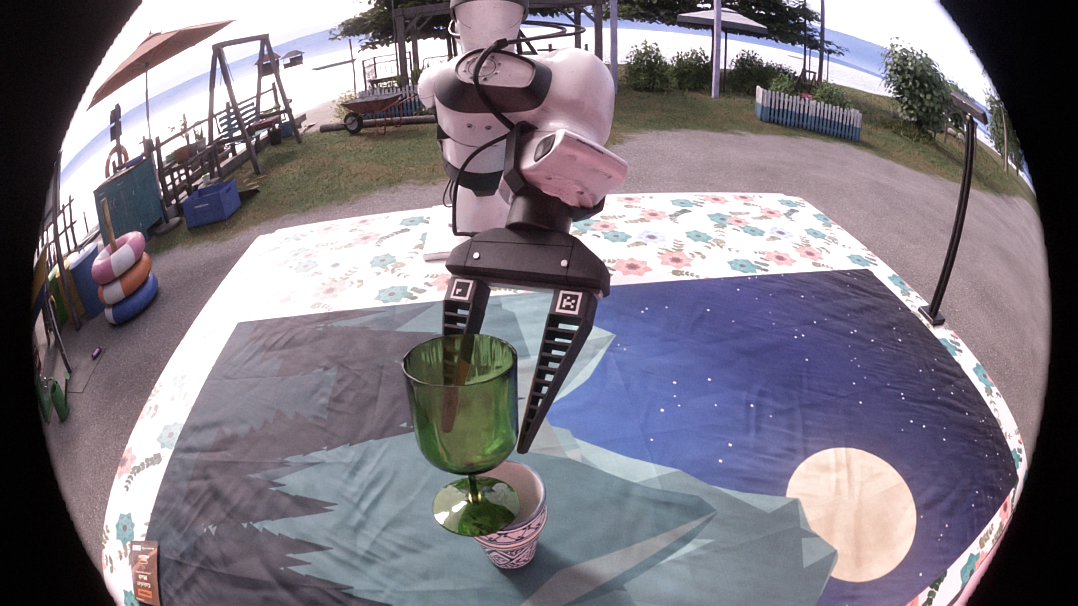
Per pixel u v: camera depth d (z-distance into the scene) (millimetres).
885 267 971
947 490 441
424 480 550
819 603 373
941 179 5284
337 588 421
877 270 957
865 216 3483
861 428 573
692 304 848
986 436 492
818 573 405
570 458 577
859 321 788
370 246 1089
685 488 529
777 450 562
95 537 982
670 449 580
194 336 807
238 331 816
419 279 949
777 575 416
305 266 1025
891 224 3382
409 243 1090
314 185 4324
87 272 2319
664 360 723
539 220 396
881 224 3360
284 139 6841
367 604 409
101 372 1949
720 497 513
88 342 2216
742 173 4230
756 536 462
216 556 424
